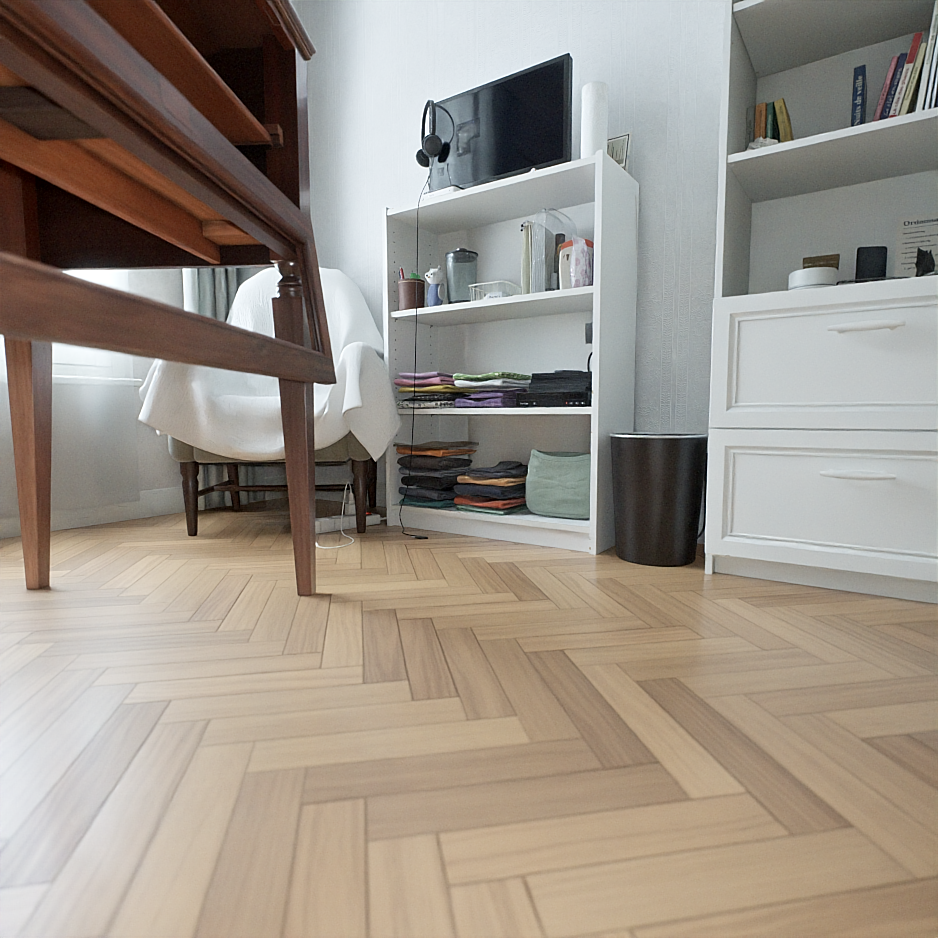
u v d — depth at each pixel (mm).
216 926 450
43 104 686
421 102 2216
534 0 1931
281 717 759
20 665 918
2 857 521
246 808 584
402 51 2247
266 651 969
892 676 871
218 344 723
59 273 474
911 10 1301
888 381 1185
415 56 2215
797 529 1297
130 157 880
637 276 1768
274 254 1198
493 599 1235
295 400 1224
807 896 476
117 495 2096
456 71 2119
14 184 1222
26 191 1233
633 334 1772
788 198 1546
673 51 1704
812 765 652
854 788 612
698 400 1738
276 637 1029
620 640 1011
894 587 1237
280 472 2732
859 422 1211
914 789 610
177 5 1067
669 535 1477
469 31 2077
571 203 1838
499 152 1810
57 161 796
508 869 505
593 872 502
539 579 1382
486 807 585
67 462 2011
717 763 657
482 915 459
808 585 1327
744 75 1442
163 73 923
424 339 2134
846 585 1285
